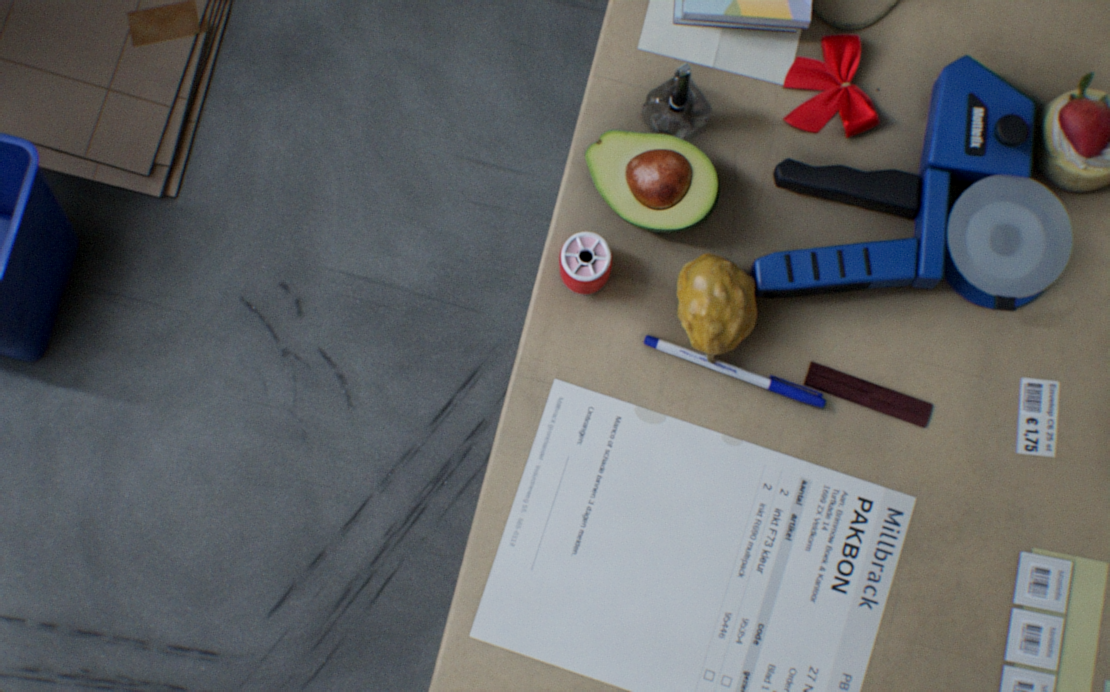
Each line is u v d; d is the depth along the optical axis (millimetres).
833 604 1442
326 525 2353
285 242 2424
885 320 1486
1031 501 1458
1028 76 1525
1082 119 1448
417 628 2329
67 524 2353
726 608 1441
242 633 2327
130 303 2408
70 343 2397
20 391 2385
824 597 1443
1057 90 1523
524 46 2476
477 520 1454
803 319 1486
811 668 1432
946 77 1477
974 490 1460
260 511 2356
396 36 2478
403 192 2437
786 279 1453
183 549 2347
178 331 2401
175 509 2357
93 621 2330
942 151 1465
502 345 2398
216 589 2338
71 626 2328
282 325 2403
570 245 1446
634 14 1535
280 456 2370
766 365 1478
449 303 2409
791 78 1522
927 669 1433
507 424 1469
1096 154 1457
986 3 1537
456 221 2430
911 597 1444
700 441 1466
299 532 2351
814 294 1474
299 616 2331
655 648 1435
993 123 1469
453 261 2419
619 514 1455
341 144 2449
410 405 2383
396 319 2404
